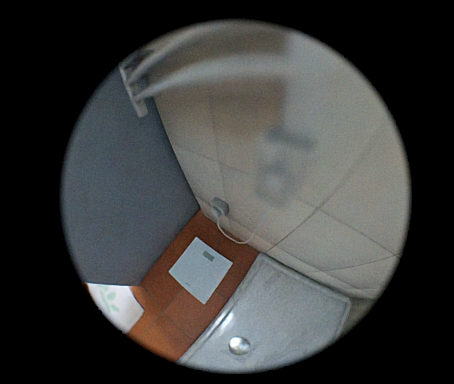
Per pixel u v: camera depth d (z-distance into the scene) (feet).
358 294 1.017
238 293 1.584
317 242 0.860
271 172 0.299
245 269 1.966
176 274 1.812
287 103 0.200
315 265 1.189
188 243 2.281
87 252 0.705
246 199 1.076
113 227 1.017
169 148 1.400
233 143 0.692
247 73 0.191
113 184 0.902
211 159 0.961
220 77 0.227
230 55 0.306
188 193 2.173
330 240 0.737
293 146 0.242
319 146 0.406
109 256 1.003
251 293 1.636
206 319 1.401
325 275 1.228
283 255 1.569
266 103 0.410
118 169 0.903
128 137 0.866
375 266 0.532
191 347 0.976
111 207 0.946
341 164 0.387
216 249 2.213
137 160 1.070
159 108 0.827
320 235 0.777
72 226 0.536
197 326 1.308
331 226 0.646
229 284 1.803
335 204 0.530
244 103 0.462
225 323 1.321
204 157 0.994
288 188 0.326
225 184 1.112
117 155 0.839
